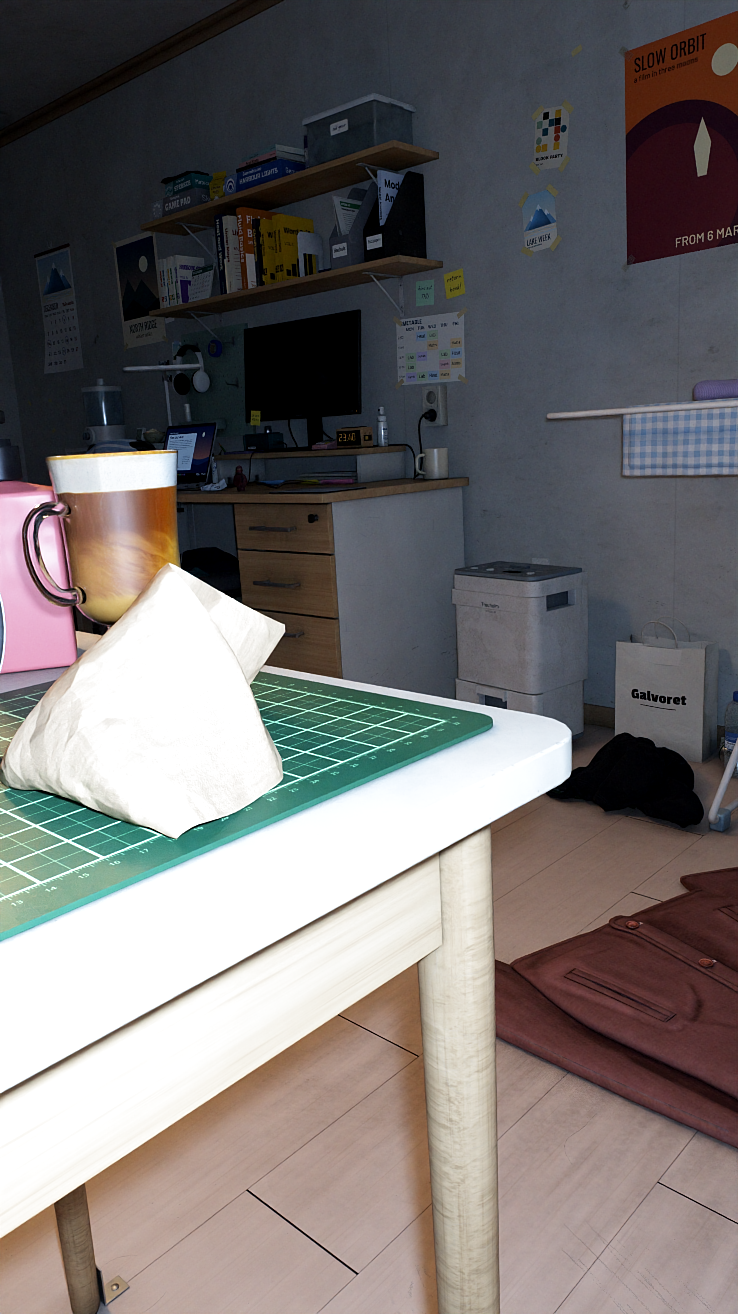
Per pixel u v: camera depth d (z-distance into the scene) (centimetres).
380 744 46.4
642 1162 114.8
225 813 38.0
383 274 291.2
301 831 37.5
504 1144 119.0
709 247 233.0
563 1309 96.3
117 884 33.1
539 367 271.6
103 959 28.9
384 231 274.1
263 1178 115.7
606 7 238.2
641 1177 112.6
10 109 403.1
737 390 198.0
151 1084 36.0
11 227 445.8
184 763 38.1
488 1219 53.5
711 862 191.1
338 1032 143.3
